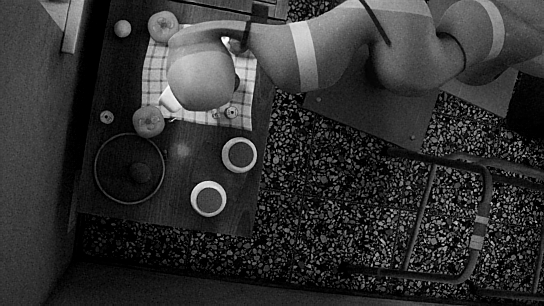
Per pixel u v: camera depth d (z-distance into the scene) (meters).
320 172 2.453
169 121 1.572
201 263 2.369
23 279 1.212
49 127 1.295
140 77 1.571
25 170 1.094
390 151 2.415
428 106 2.524
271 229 2.419
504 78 1.779
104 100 1.554
